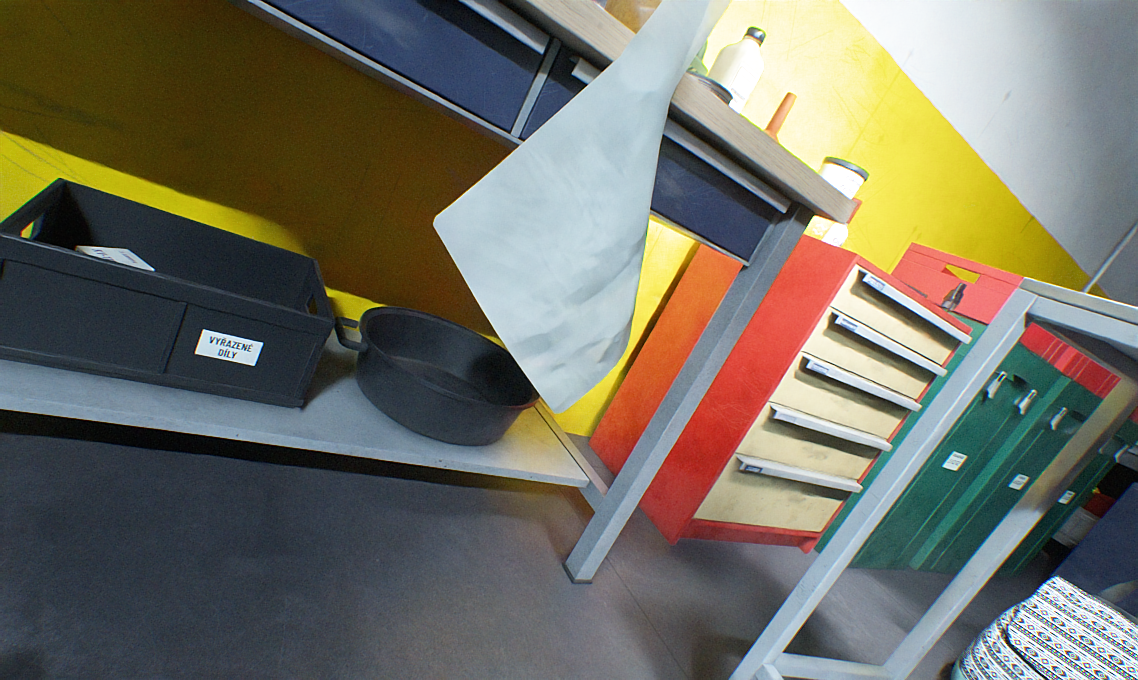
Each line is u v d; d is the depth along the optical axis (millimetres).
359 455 918
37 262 691
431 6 611
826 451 1595
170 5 989
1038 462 2187
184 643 692
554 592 1090
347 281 1327
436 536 1081
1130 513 2380
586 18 625
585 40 635
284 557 874
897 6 1644
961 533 2183
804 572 1695
